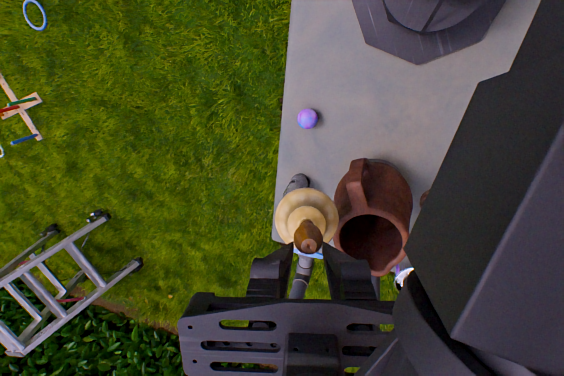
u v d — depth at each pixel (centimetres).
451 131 48.7
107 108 160.2
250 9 116.7
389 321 15.5
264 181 153.3
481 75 43.9
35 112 177.3
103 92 154.4
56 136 181.8
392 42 44.2
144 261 214.8
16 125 186.0
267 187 150.1
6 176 216.5
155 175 172.5
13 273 161.4
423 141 50.7
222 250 186.8
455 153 5.0
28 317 257.6
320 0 45.2
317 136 55.7
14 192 224.1
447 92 46.2
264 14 116.1
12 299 268.7
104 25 137.7
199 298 18.1
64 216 215.6
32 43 149.1
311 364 14.1
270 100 132.0
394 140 52.0
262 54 123.6
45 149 187.9
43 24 144.8
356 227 52.7
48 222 225.7
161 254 202.1
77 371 221.6
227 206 165.6
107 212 200.4
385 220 53.9
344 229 48.7
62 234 229.2
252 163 150.3
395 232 47.6
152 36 132.4
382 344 6.6
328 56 48.6
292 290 103.1
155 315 249.7
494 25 40.7
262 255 179.1
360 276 19.4
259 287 18.8
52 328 171.7
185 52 132.7
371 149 53.9
